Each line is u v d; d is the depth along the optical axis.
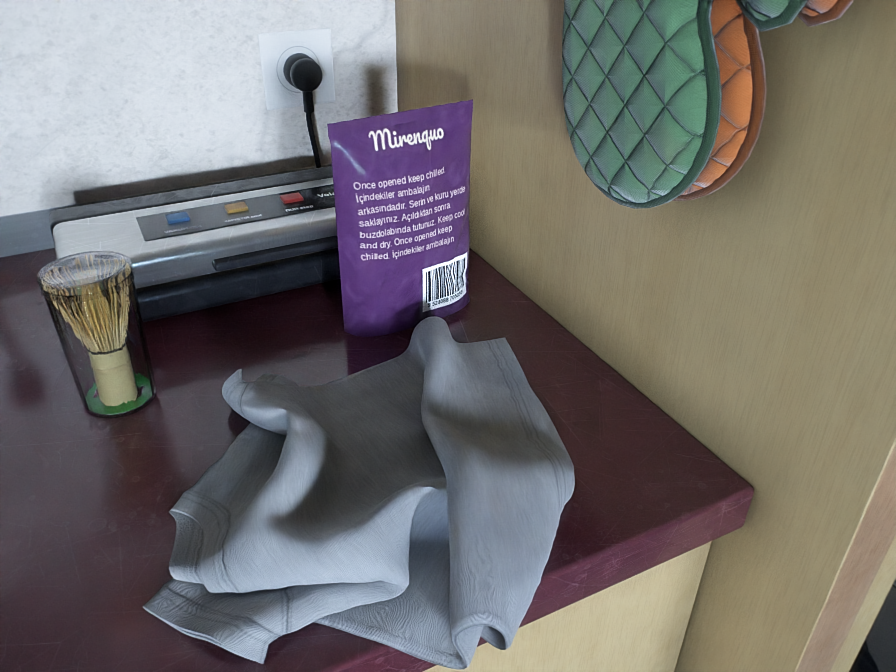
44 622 0.424
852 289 0.416
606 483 0.522
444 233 0.660
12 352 0.650
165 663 0.404
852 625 0.553
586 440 0.559
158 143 0.817
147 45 0.765
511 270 0.761
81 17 0.728
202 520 0.483
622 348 0.623
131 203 0.747
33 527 0.483
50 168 0.780
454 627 0.383
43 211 0.797
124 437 0.558
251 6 0.792
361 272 0.642
